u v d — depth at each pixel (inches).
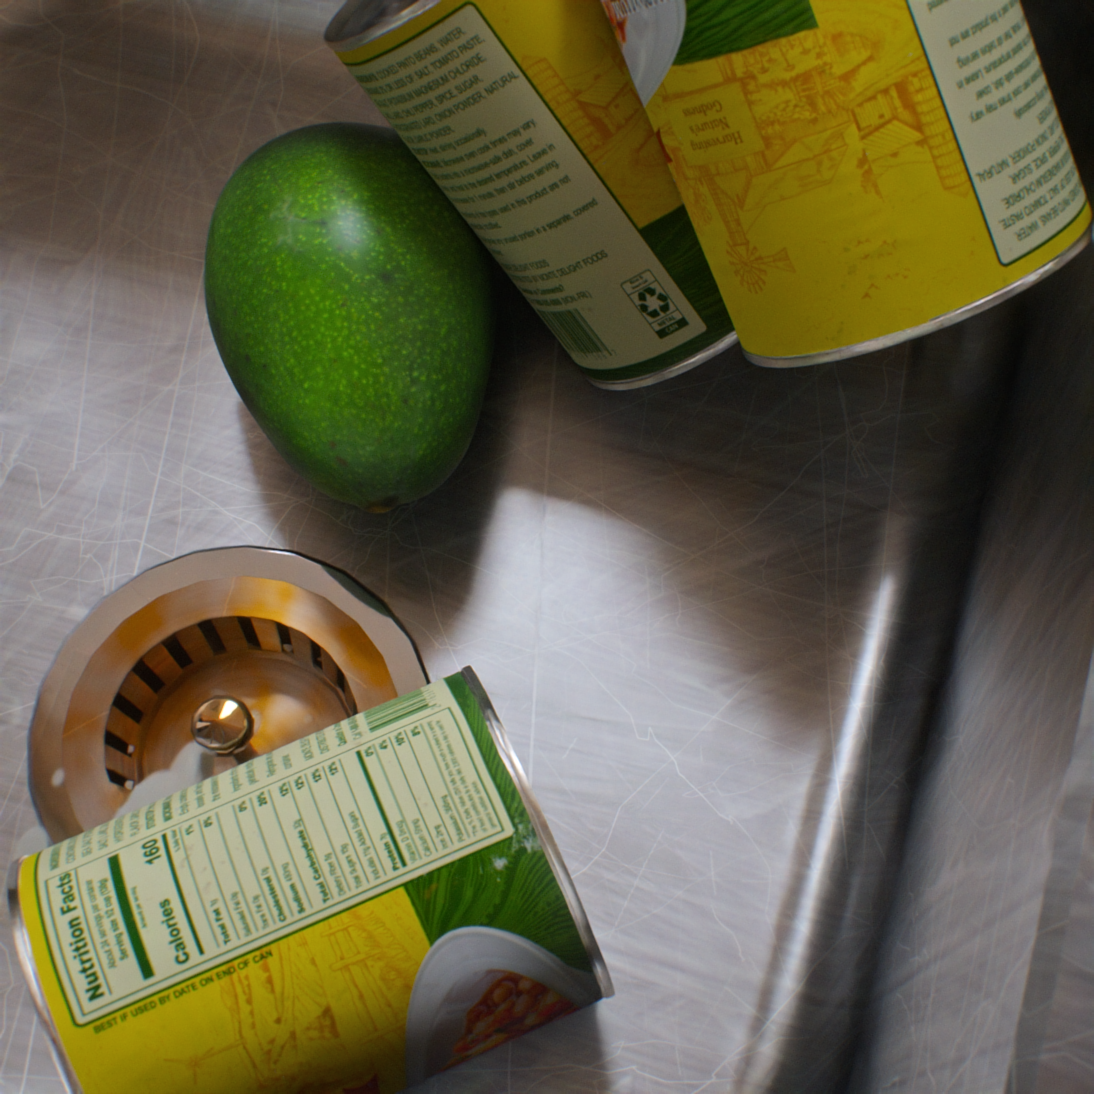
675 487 18.45
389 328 16.41
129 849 14.71
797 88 13.64
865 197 13.85
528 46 15.38
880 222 13.90
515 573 18.22
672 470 18.51
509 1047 16.71
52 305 19.31
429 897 14.24
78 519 18.53
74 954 14.15
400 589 18.20
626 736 17.62
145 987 14.03
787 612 17.96
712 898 17.08
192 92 20.09
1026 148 14.10
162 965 14.08
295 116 19.95
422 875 14.26
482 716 14.86
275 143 17.50
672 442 18.61
